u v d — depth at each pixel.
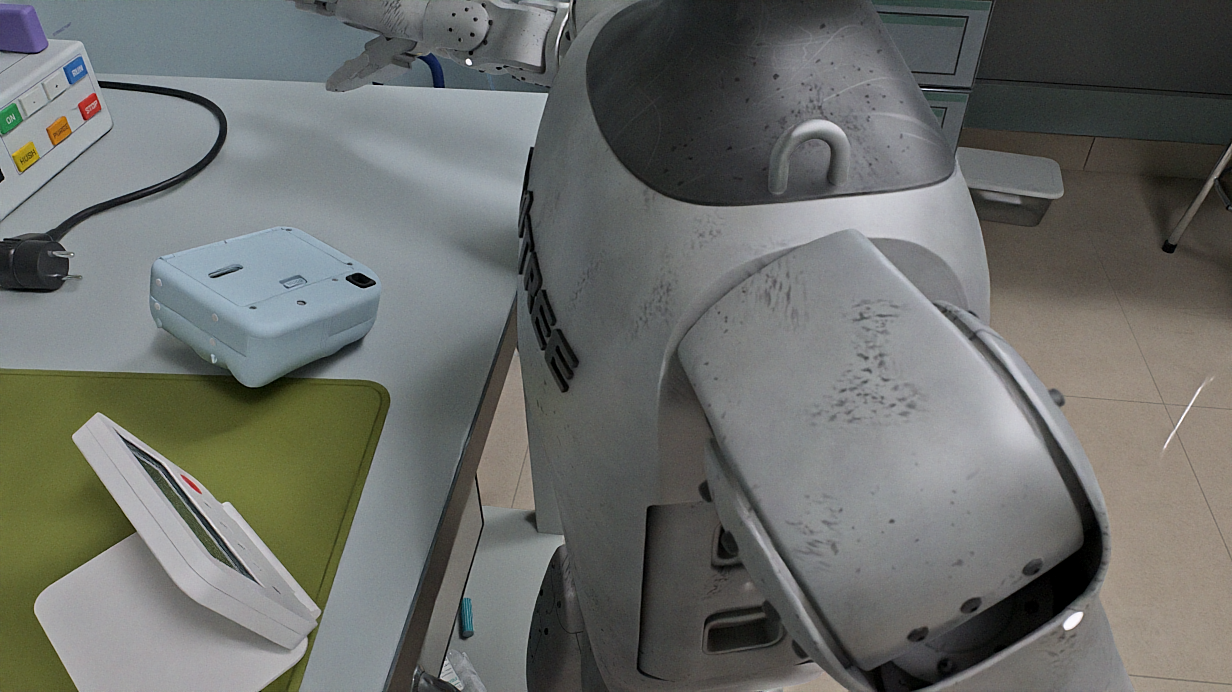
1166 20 2.109
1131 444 1.699
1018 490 0.196
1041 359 1.878
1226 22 2.093
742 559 0.217
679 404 0.257
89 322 0.651
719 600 0.335
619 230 0.271
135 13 1.238
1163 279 2.078
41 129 0.776
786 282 0.234
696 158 0.263
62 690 0.438
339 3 0.715
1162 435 1.715
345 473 0.541
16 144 0.751
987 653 0.236
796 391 0.216
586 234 0.286
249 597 0.401
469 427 0.572
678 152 0.267
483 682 1.098
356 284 0.602
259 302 0.552
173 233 0.734
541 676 0.698
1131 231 2.223
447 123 0.868
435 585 0.513
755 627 0.367
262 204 0.765
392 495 0.531
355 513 0.521
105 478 0.419
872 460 0.201
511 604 1.179
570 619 0.650
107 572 0.484
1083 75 2.220
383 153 0.827
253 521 0.515
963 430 0.198
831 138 0.244
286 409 0.581
